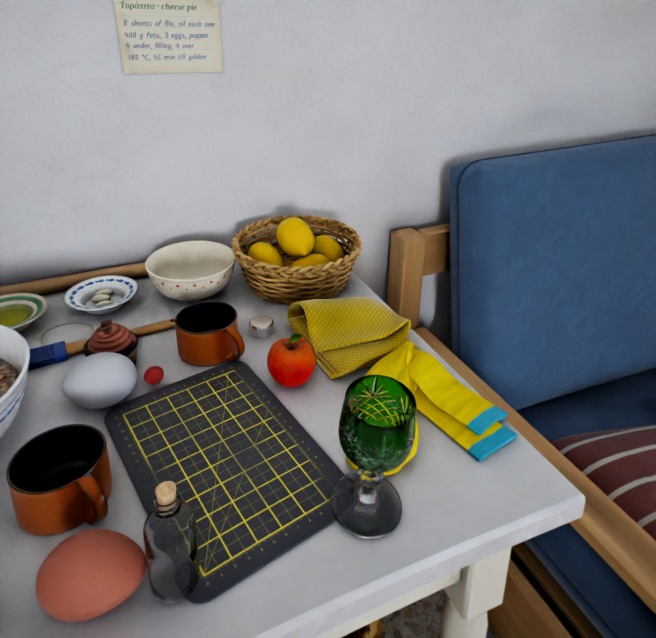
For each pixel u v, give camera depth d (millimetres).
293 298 883
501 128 1191
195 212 991
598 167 1131
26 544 526
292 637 466
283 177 1032
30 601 483
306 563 505
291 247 897
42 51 809
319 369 743
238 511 547
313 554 513
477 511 555
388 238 1187
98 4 813
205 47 889
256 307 881
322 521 538
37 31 798
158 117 903
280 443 623
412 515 549
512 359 1147
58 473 589
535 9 1109
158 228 975
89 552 454
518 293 1115
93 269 959
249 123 966
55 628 464
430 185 1176
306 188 1060
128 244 966
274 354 688
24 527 533
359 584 490
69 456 597
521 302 1123
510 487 581
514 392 1165
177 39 869
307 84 981
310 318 771
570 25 1157
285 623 463
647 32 1245
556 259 1133
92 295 896
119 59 850
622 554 758
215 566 500
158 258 922
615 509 816
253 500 558
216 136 952
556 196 1097
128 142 900
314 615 471
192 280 835
